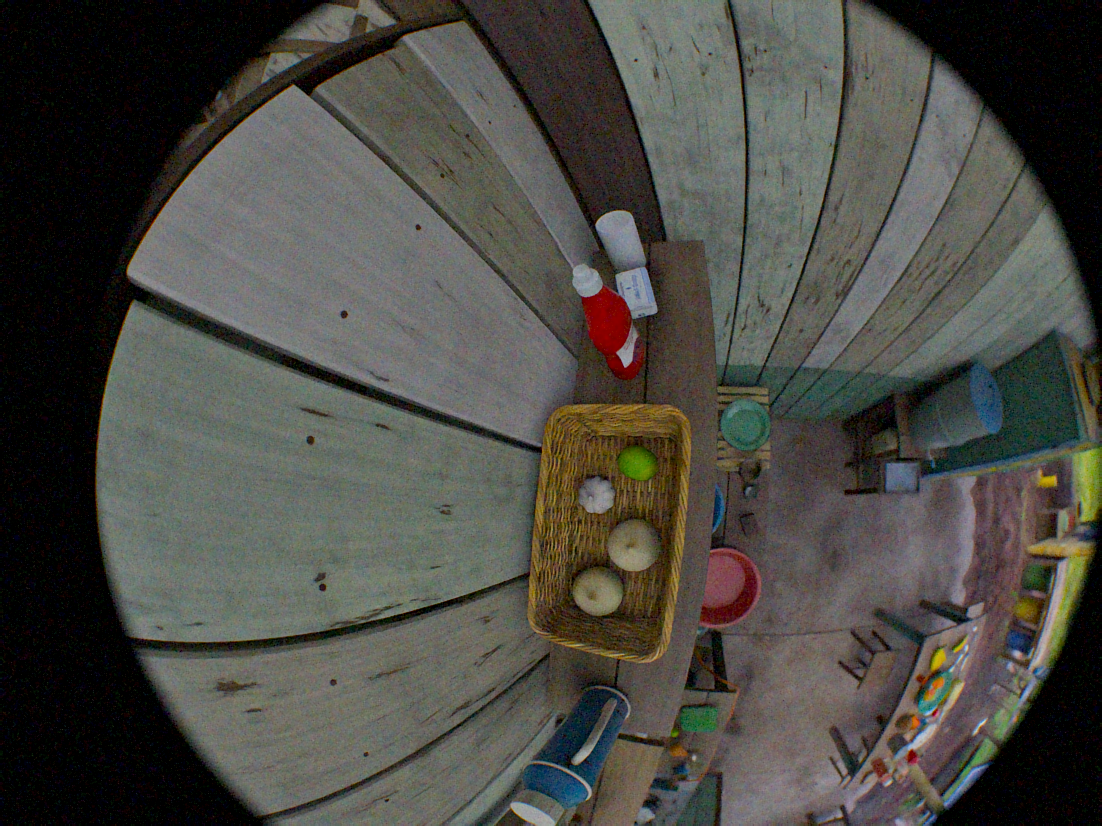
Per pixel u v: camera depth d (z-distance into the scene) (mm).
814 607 1447
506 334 317
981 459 530
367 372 162
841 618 1337
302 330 109
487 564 292
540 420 402
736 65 137
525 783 160
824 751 928
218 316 51
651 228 534
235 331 68
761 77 143
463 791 156
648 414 354
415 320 197
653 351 469
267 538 87
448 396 242
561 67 184
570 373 490
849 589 1374
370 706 117
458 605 244
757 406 1150
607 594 352
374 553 164
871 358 800
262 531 84
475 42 107
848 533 1479
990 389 388
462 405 260
